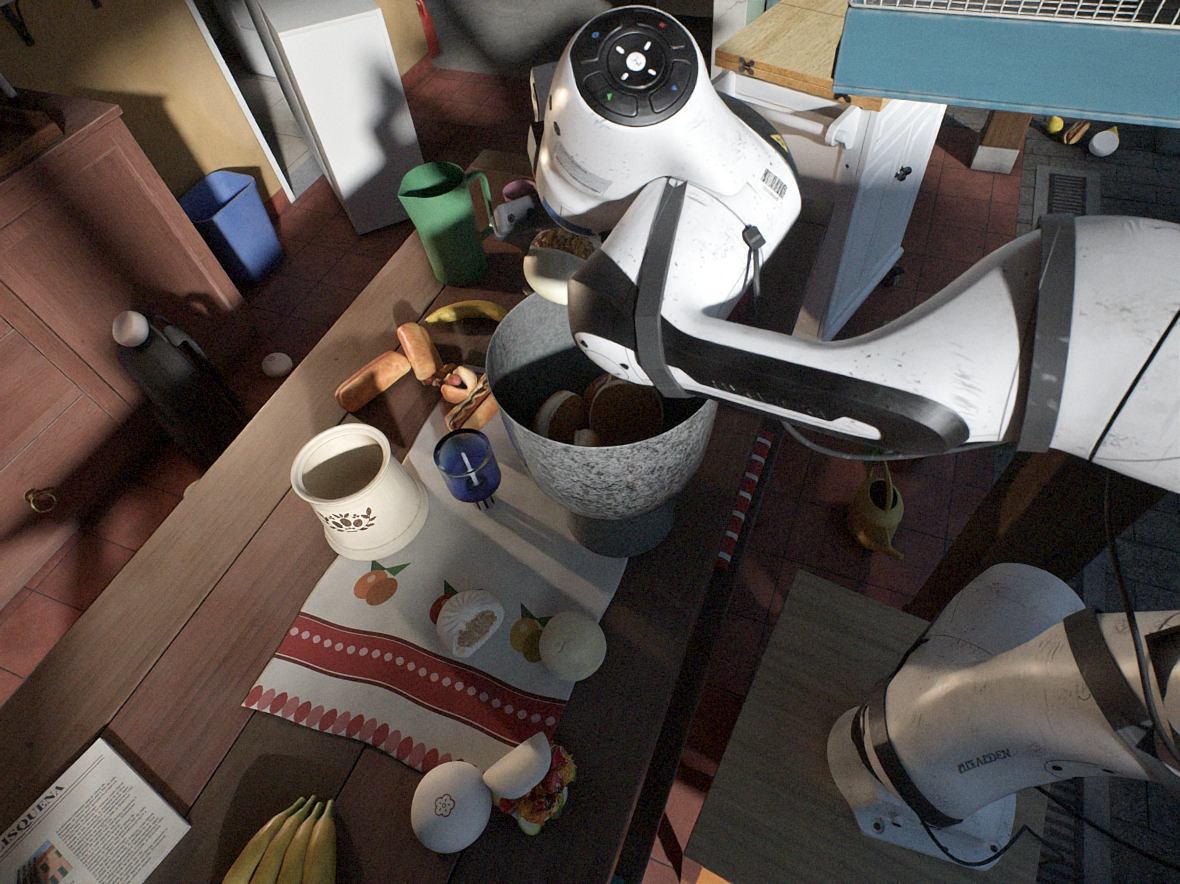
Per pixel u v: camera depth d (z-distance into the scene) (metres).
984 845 0.811
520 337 0.889
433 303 1.422
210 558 1.099
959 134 2.960
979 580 0.639
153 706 0.965
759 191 0.413
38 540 1.956
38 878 0.833
